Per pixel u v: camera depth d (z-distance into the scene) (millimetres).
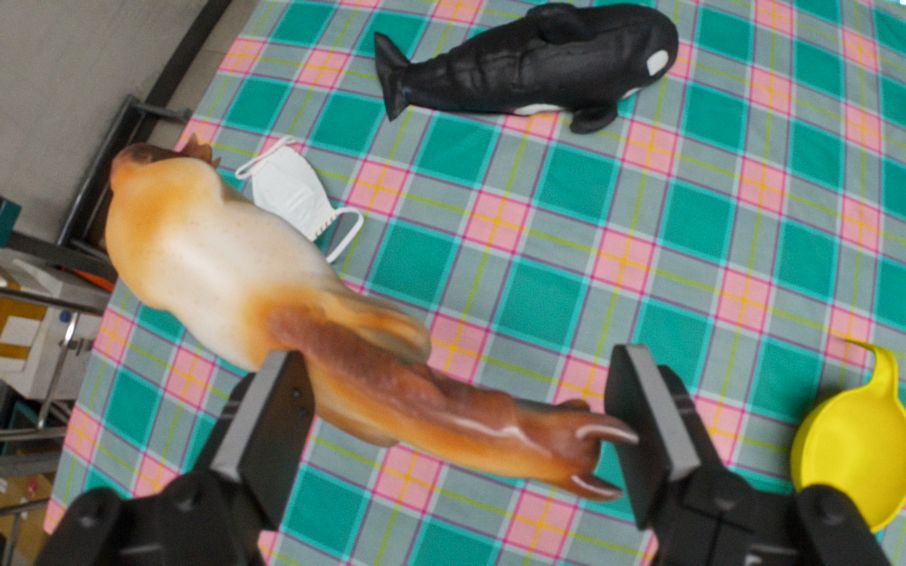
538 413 93
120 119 1448
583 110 562
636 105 572
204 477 72
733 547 57
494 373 517
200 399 545
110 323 584
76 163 1359
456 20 632
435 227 562
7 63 995
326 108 619
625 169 554
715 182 538
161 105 1643
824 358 474
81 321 1069
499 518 479
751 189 531
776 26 581
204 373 552
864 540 53
